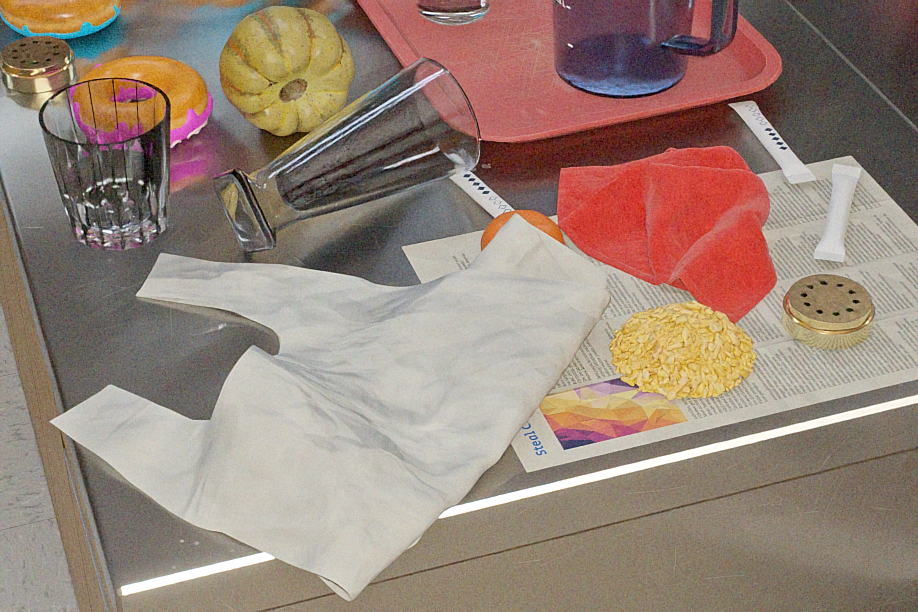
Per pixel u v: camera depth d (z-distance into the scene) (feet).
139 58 4.644
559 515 3.636
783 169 4.405
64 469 5.870
